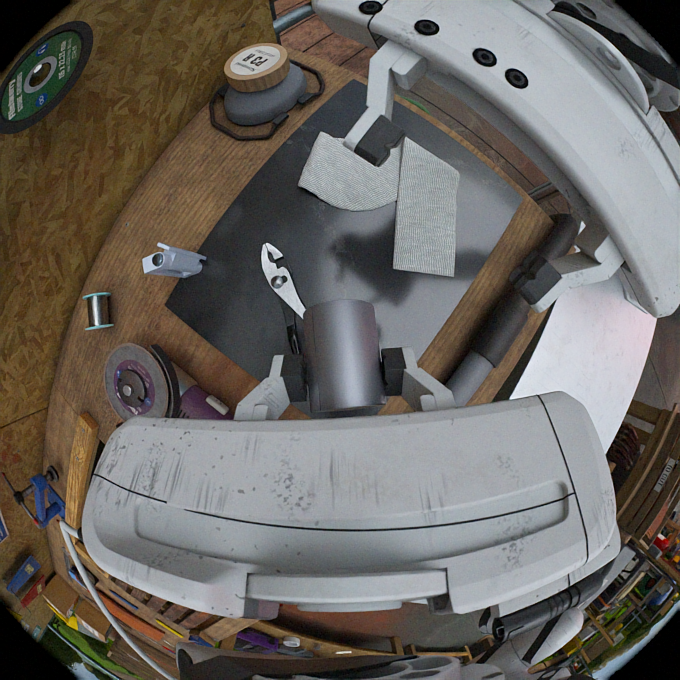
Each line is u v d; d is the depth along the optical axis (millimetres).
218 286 372
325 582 51
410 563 63
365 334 140
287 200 365
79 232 293
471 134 1123
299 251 372
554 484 75
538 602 51
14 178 120
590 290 492
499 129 89
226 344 379
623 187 60
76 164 210
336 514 77
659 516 510
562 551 54
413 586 52
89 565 424
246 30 253
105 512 67
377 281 378
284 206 365
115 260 363
